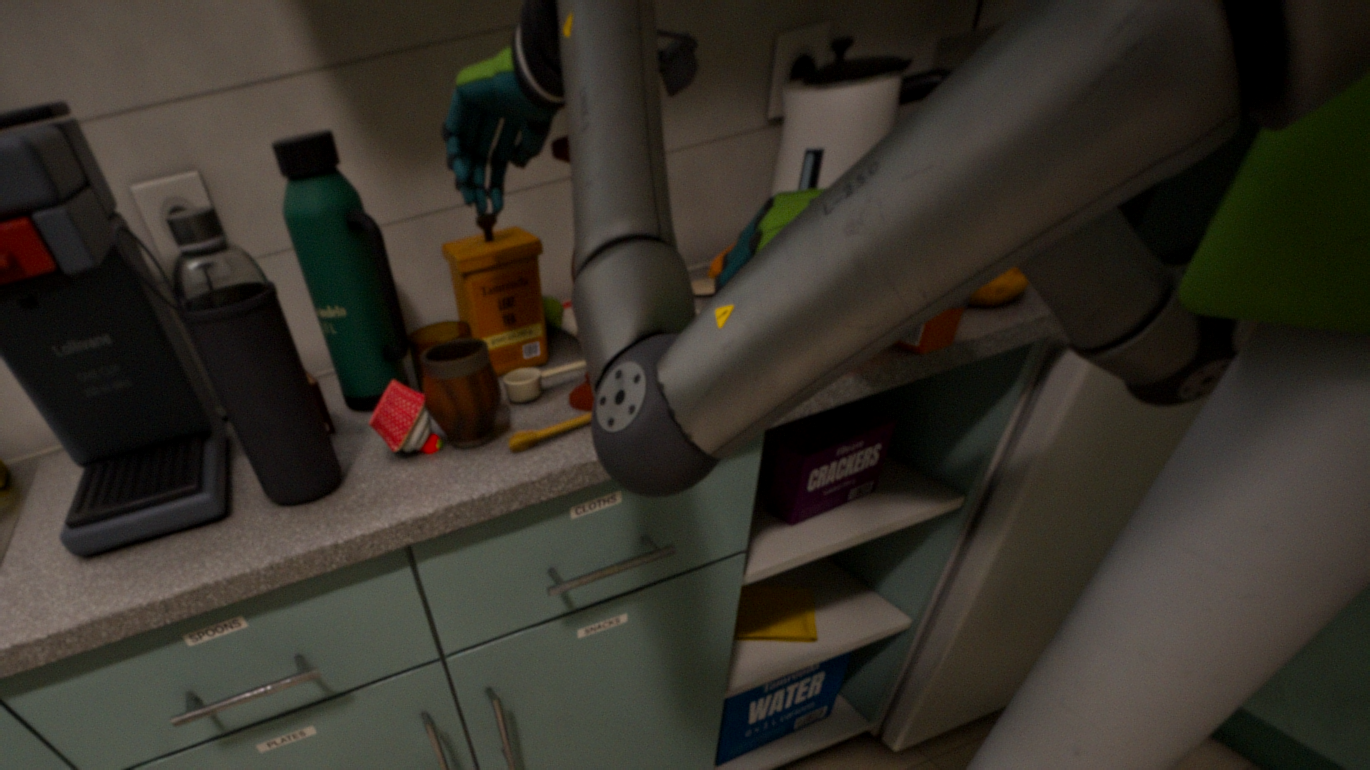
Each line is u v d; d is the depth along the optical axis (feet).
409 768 3.023
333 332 2.514
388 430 2.282
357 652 2.458
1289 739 4.081
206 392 2.596
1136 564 1.657
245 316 1.818
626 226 1.306
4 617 2.042
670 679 3.251
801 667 3.725
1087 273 1.761
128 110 2.340
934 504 3.178
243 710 2.458
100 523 2.146
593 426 1.353
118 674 2.174
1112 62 0.737
